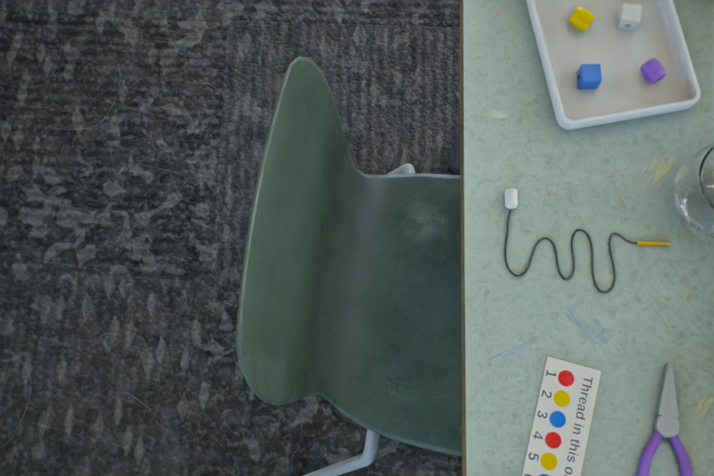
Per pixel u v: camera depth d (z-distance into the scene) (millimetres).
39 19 1648
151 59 1630
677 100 876
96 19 1649
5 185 1565
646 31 895
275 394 826
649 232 845
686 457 783
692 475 780
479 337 817
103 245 1539
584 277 833
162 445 1453
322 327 991
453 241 1111
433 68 1631
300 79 831
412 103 1613
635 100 875
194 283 1523
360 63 1633
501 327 820
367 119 1604
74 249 1536
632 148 867
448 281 1099
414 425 1046
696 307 827
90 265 1529
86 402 1470
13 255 1533
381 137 1595
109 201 1559
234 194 1565
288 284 857
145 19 1651
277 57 1634
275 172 804
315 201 923
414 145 1592
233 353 1492
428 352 1074
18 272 1525
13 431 1457
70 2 1658
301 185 871
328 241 993
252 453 1451
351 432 1461
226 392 1476
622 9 881
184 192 1565
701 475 788
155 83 1618
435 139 1595
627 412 801
